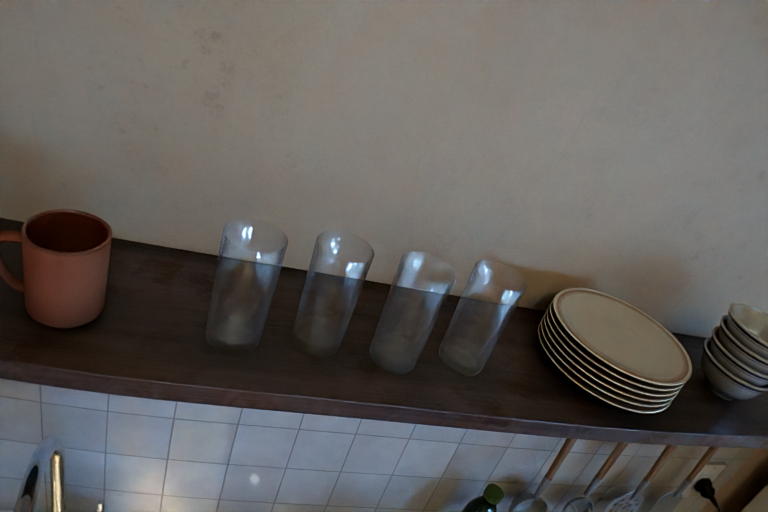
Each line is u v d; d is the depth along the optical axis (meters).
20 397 0.806
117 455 0.900
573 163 0.757
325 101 0.659
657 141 0.760
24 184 0.651
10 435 0.843
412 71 0.656
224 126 0.655
